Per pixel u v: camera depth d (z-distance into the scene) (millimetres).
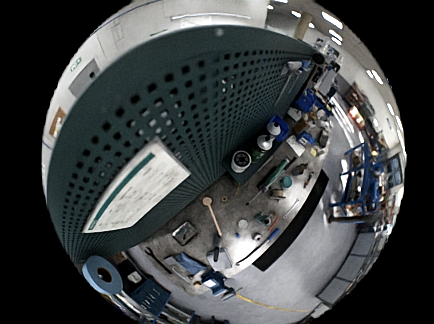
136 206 213
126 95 66
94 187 83
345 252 1065
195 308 781
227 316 677
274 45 123
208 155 348
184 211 772
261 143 407
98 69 612
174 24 974
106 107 55
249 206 808
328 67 641
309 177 885
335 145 2186
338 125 2524
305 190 860
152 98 92
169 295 822
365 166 1019
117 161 105
